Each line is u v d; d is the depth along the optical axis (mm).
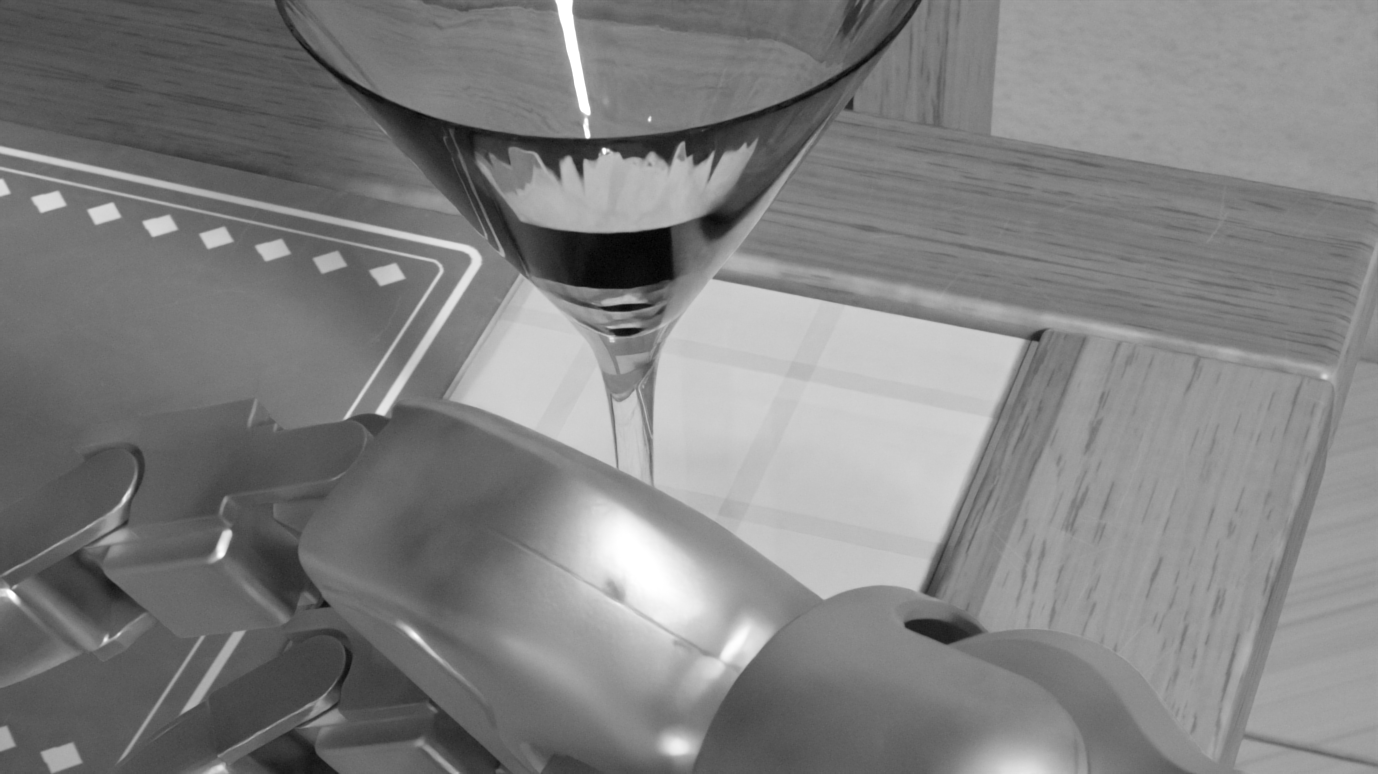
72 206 823
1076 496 748
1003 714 427
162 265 806
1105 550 735
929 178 832
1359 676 1747
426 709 546
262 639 714
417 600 475
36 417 767
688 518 473
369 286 799
